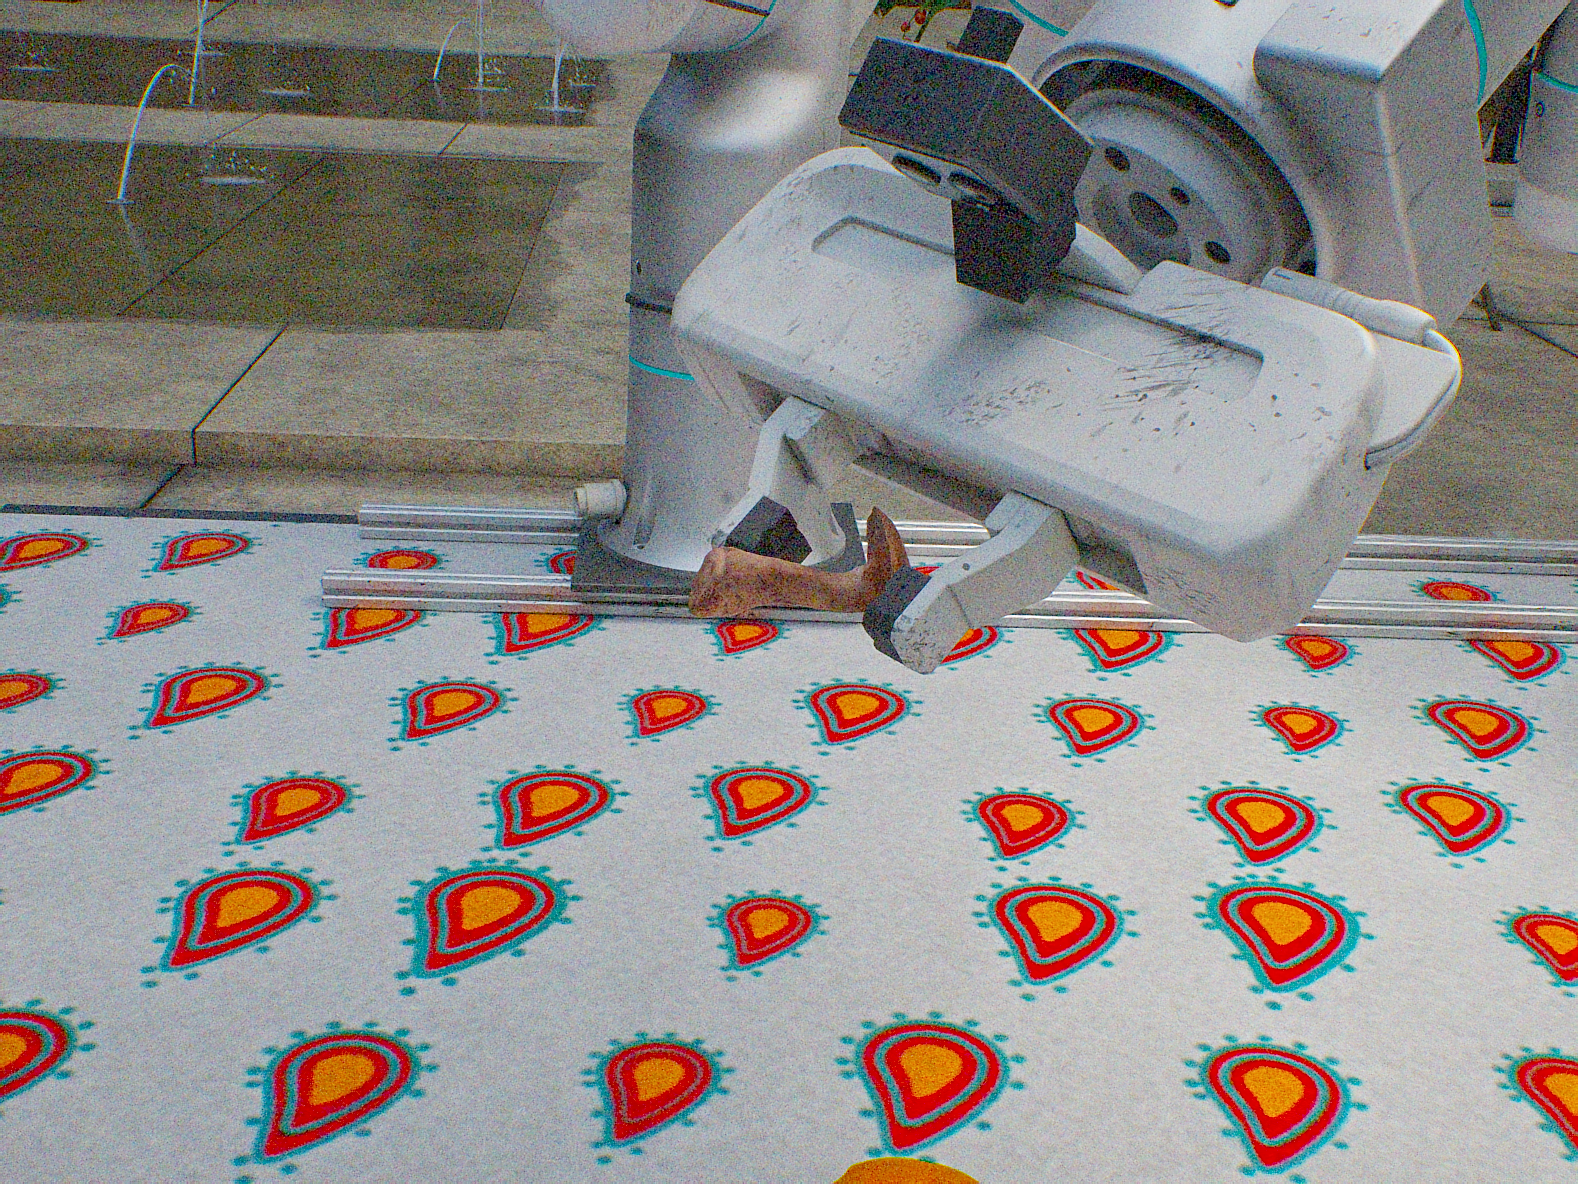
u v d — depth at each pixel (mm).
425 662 1095
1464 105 476
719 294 532
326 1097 701
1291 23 467
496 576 1179
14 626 1117
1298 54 460
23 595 1164
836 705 1065
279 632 1128
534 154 8258
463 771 963
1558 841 950
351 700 1039
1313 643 1195
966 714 1063
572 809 929
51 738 976
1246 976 813
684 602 1181
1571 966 835
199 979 771
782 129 1108
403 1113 694
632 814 927
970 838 921
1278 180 488
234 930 808
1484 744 1059
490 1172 664
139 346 4588
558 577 1182
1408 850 932
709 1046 743
